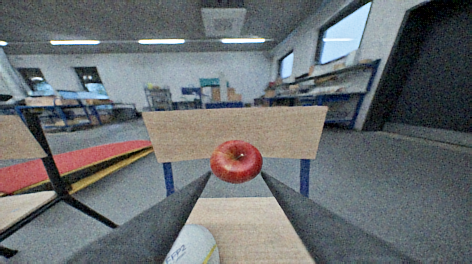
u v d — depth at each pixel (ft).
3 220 0.903
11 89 8.655
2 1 7.305
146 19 9.307
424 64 4.936
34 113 1.084
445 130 4.583
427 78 4.891
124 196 2.505
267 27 10.892
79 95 11.731
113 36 11.472
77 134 8.071
